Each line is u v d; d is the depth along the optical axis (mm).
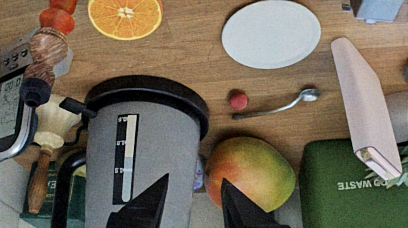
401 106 499
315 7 394
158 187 222
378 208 554
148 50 455
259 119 581
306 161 628
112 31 383
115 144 463
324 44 441
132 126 468
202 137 583
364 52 450
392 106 506
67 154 642
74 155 556
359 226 545
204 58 467
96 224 430
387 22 405
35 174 495
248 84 509
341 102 541
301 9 387
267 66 465
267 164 558
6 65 420
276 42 432
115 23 374
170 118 488
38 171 499
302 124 592
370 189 572
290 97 532
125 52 458
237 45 437
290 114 569
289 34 420
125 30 382
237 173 548
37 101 297
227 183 237
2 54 435
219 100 541
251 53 448
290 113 566
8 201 680
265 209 587
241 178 547
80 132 620
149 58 468
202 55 462
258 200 563
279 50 443
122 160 451
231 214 218
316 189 590
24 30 422
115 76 497
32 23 414
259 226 181
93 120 503
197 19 413
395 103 506
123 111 480
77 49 453
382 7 350
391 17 360
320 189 586
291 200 794
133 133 464
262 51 445
